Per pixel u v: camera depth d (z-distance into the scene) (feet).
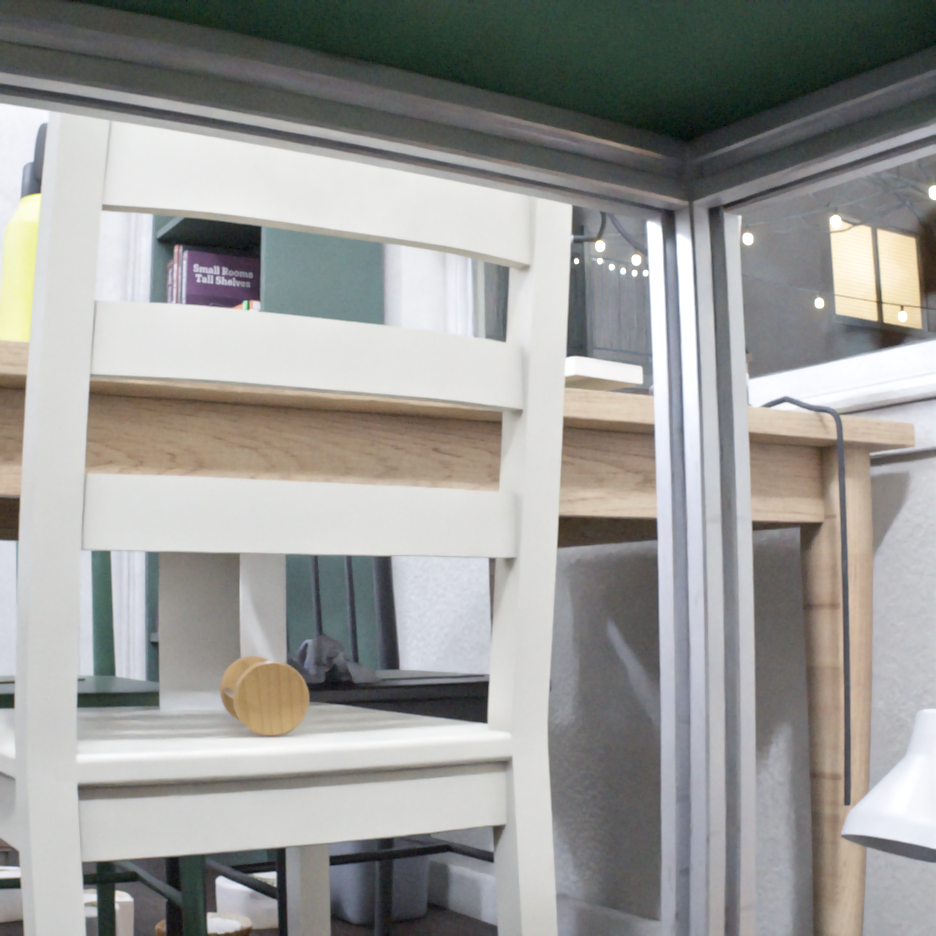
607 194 2.077
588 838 6.805
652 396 4.299
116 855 2.772
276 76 1.758
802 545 4.993
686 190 2.130
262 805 2.968
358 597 8.627
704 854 2.026
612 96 1.959
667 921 2.083
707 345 2.119
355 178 3.045
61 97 1.632
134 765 2.789
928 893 4.898
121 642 10.411
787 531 5.717
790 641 5.663
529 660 3.339
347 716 3.875
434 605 8.258
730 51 1.784
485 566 7.782
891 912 5.049
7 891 7.225
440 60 1.822
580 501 4.318
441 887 7.956
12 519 5.505
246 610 3.904
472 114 1.917
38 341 2.704
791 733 5.620
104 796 2.774
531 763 3.329
